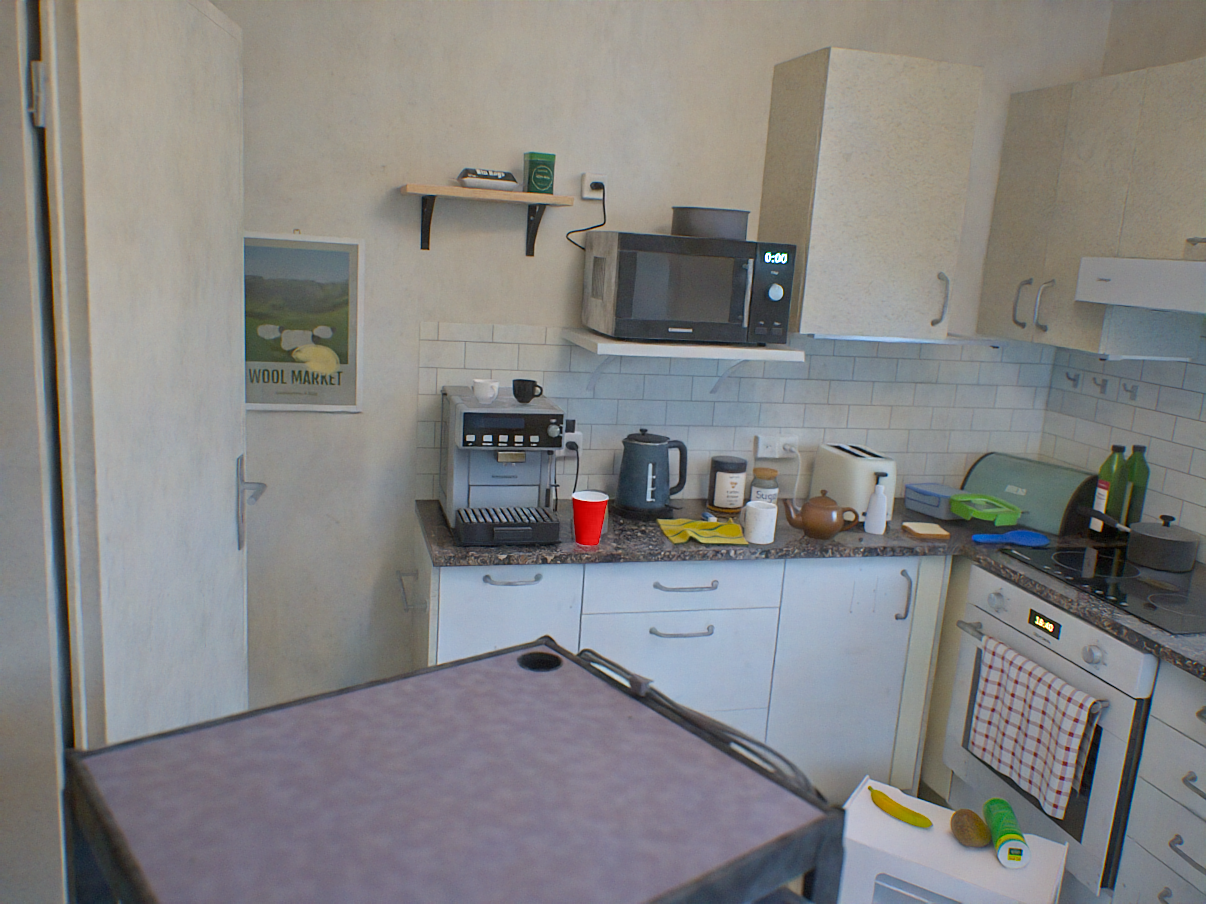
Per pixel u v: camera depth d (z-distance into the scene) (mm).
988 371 3190
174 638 1837
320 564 2766
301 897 901
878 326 2689
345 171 2558
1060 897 2403
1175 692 2085
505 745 1193
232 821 1007
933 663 2824
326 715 1235
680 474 2844
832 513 2637
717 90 2767
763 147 2838
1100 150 2631
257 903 889
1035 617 2433
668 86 2729
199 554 1979
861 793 2395
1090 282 2513
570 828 1034
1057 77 3034
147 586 1673
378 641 2859
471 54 2576
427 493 2793
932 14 2884
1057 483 2923
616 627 2535
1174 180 2401
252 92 2462
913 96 2569
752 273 2513
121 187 1479
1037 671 2336
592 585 2492
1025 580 2473
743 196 2854
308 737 1180
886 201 2614
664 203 2798
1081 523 2923
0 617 1399
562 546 2456
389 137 2568
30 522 1382
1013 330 2956
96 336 1403
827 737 2784
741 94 2787
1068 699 2231
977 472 3094
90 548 1445
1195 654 2029
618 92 2697
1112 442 3005
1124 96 2553
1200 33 2724
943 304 2681
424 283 2672
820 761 2796
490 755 1167
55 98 1306
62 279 1351
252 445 2647
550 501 2543
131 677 1613
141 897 880
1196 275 2208
